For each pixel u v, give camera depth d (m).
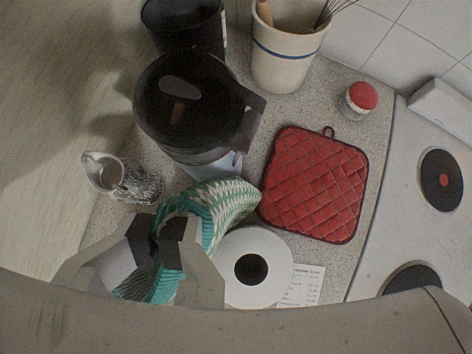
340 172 0.376
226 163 0.211
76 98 0.253
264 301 0.252
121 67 0.313
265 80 0.385
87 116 0.287
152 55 0.376
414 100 0.388
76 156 0.293
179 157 0.163
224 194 0.173
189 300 0.054
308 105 0.415
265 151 0.395
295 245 0.361
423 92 0.359
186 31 0.221
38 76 0.183
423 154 0.392
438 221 0.366
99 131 0.326
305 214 0.360
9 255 0.201
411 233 0.362
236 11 0.414
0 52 0.128
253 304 0.251
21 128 0.185
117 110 0.350
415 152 0.397
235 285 0.257
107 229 0.363
